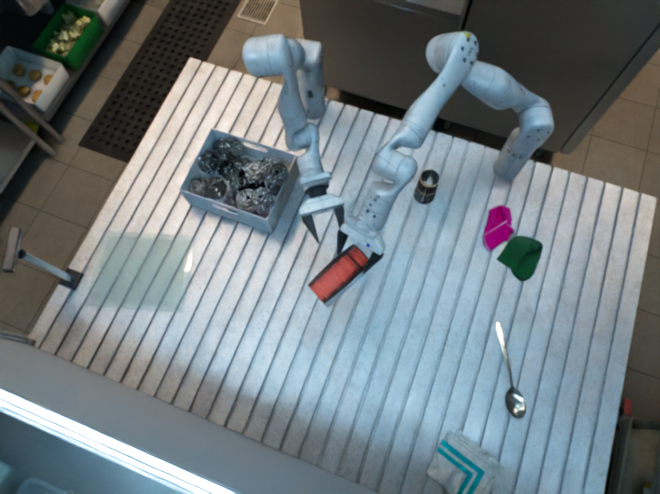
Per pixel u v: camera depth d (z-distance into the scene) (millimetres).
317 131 1414
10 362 1068
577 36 1843
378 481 1393
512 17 1874
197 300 1578
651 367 2273
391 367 1486
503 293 1552
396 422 1434
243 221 1644
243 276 1600
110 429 803
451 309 1540
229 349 1522
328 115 1799
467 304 1544
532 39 1930
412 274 1583
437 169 1709
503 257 1583
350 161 1731
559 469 1377
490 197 1666
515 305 1550
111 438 656
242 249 1633
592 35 1816
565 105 2182
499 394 1450
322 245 1628
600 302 1532
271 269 1607
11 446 1448
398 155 1115
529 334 1516
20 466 1428
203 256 1641
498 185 1680
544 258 1586
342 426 1434
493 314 1542
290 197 1691
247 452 1142
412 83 2407
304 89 1636
